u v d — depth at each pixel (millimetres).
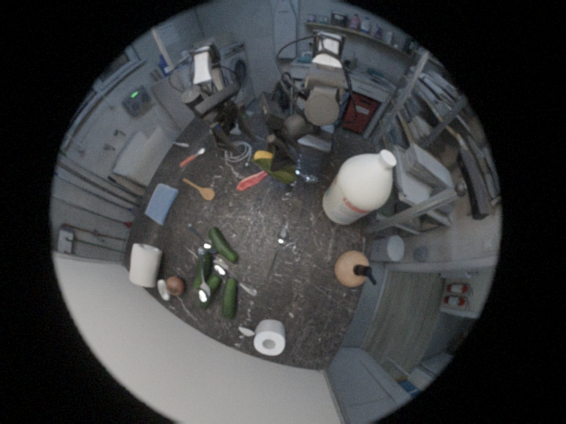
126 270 456
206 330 391
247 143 588
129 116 724
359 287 407
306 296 415
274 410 131
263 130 617
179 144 631
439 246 569
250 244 473
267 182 533
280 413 122
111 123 556
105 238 838
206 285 397
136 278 333
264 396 180
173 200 540
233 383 205
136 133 873
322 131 563
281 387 225
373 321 1041
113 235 955
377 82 829
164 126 1262
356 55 810
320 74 169
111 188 841
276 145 271
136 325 224
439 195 149
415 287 1070
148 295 416
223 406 114
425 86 339
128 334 169
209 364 248
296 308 406
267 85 1727
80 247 484
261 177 529
